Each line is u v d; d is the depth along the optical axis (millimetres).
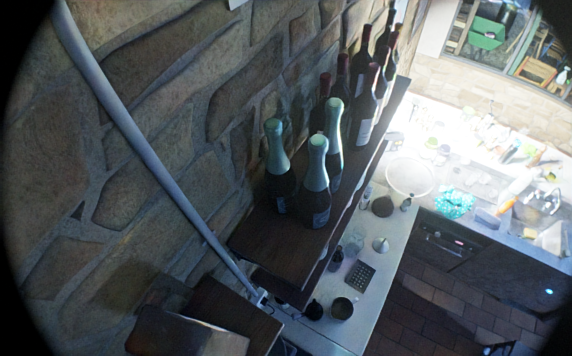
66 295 336
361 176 821
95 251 352
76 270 331
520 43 2662
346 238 1582
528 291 1857
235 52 447
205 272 685
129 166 359
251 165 692
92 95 277
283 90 678
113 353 462
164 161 409
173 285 589
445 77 3422
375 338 2037
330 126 579
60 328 336
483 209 1698
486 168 1870
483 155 1821
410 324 2083
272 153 565
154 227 450
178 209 491
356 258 1511
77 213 309
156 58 322
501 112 3325
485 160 1794
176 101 378
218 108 472
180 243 542
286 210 725
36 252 276
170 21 324
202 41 387
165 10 311
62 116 250
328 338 1278
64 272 311
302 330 1303
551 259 1476
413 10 1945
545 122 3039
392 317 2123
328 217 704
